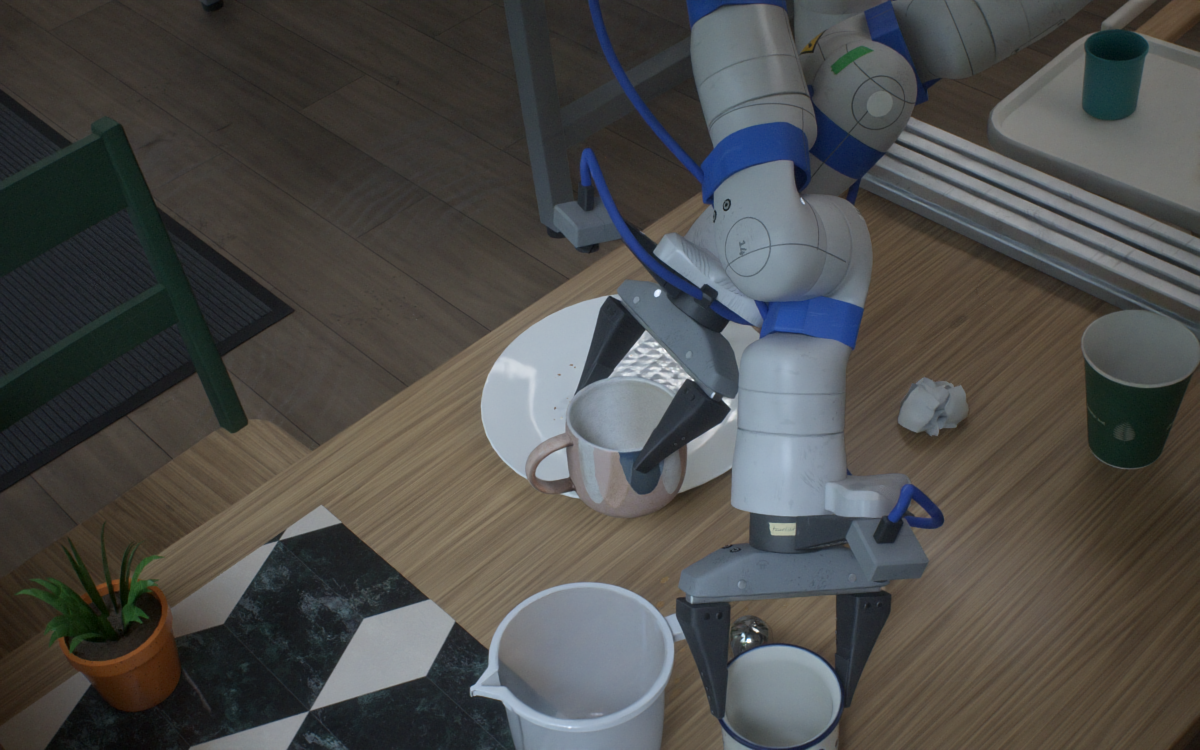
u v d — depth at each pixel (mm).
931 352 1426
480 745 1168
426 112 3202
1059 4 1076
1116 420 1257
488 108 3187
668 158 2989
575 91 3198
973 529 1268
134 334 1757
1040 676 1159
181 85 3389
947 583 1231
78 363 1721
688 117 3083
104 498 2481
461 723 1184
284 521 1361
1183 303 1379
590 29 3371
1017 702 1145
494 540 1317
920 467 1324
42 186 1616
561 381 1442
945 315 1460
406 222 2932
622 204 2898
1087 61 1637
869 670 1179
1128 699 1136
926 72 1124
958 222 1536
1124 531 1250
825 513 1008
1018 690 1152
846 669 1056
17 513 2478
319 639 1259
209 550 1345
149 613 1207
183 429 2579
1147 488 1280
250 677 1238
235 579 1316
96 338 1724
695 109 3101
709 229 1111
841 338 1015
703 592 1007
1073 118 1671
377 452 1411
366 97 3270
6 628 1698
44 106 3389
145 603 1216
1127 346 1296
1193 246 1431
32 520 2463
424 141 3125
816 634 1209
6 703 1248
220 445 1873
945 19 1072
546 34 2580
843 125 1067
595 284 1551
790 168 987
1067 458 1313
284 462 1840
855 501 972
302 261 2879
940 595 1223
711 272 1069
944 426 1342
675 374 1432
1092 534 1251
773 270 978
